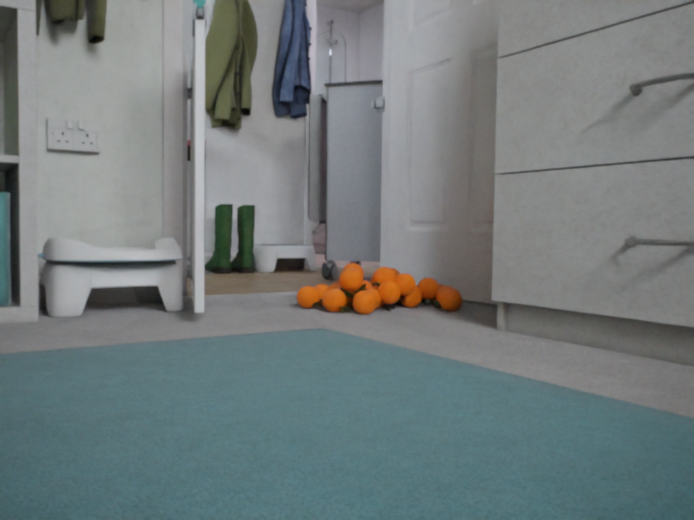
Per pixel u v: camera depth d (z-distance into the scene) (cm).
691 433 75.6
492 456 67.0
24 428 74.3
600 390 99.8
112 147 205.4
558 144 140.0
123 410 82.0
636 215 124.9
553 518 52.7
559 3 139.3
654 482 60.6
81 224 201.8
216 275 328.0
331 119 302.6
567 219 138.3
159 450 67.5
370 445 69.9
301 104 378.2
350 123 299.6
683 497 57.3
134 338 140.8
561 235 139.6
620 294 128.0
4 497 55.5
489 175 209.5
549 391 94.5
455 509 54.1
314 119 313.3
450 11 226.4
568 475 62.1
